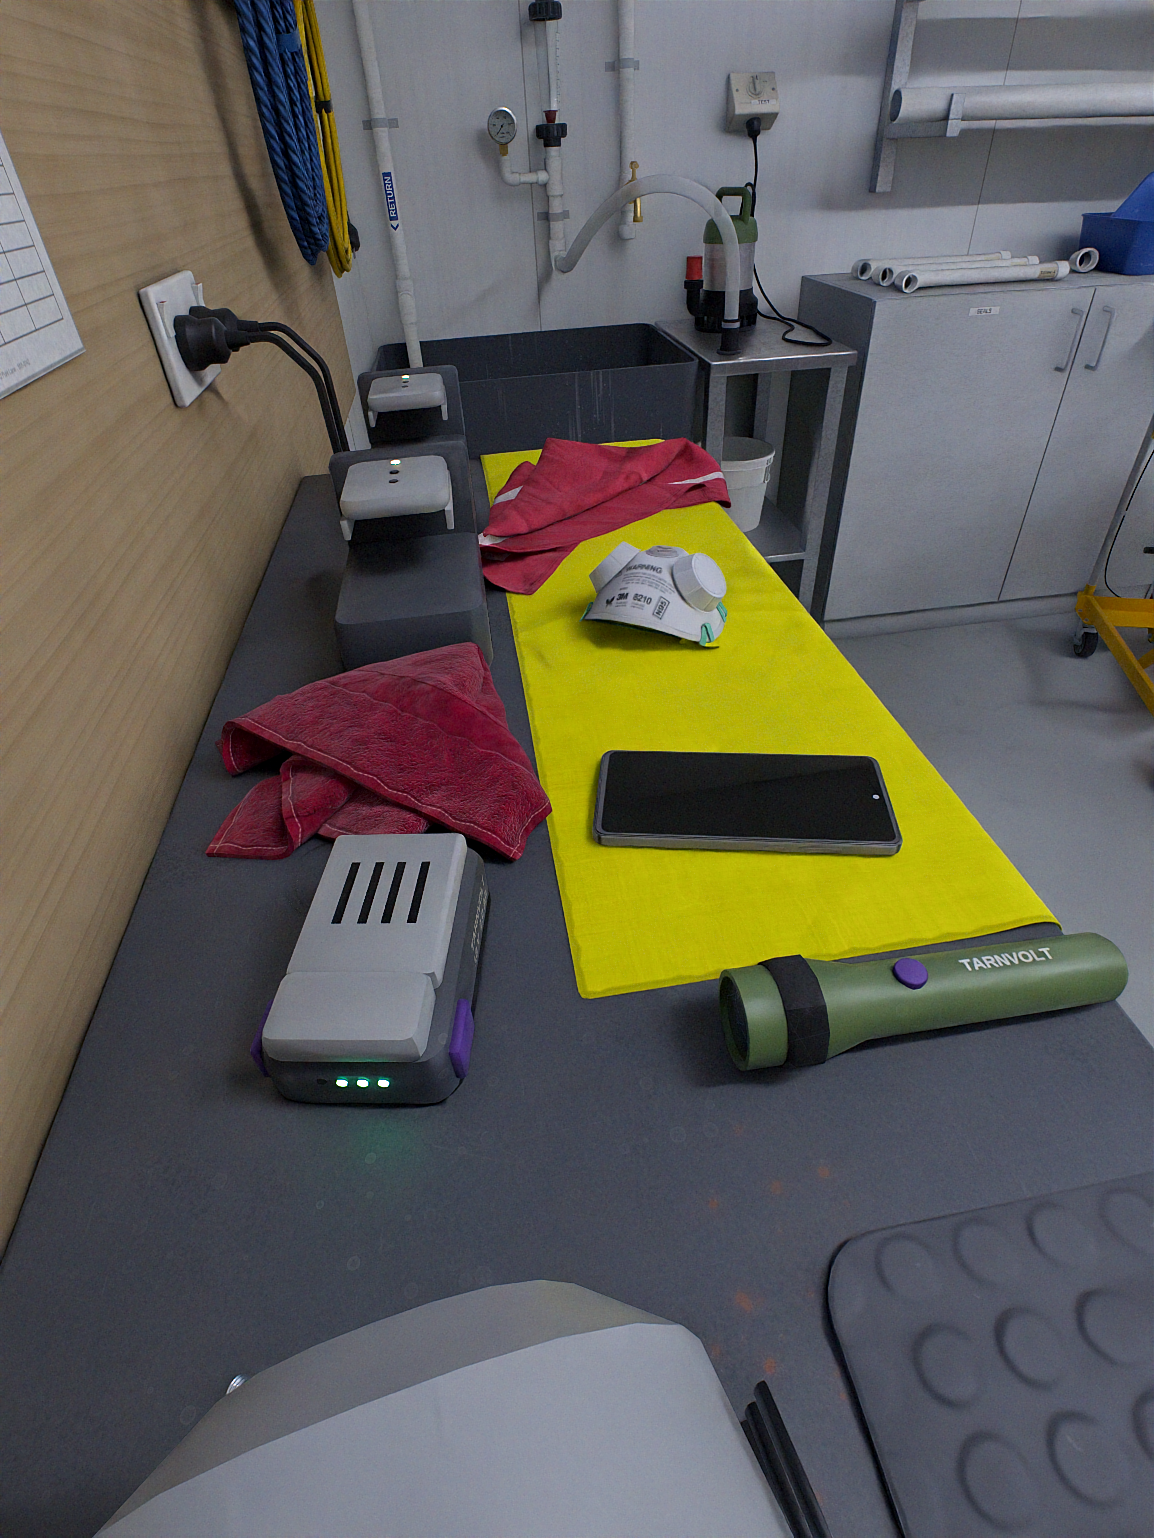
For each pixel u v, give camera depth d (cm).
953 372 183.8
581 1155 28.6
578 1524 5.0
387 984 28.9
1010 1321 23.5
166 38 61.6
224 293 69.9
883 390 184.1
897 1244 25.4
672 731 48.6
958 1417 21.8
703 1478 5.6
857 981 29.8
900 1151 28.1
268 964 36.2
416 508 50.8
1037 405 191.8
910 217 201.0
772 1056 28.8
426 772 42.7
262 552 72.1
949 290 177.4
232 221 75.4
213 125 72.6
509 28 166.7
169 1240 26.9
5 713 31.6
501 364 204.7
